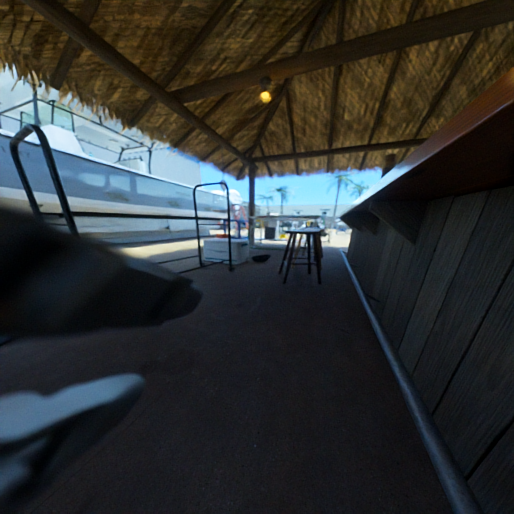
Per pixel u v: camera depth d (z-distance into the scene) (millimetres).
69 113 3579
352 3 1935
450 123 219
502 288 373
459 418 428
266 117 3285
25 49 1433
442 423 477
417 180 392
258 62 2219
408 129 3113
